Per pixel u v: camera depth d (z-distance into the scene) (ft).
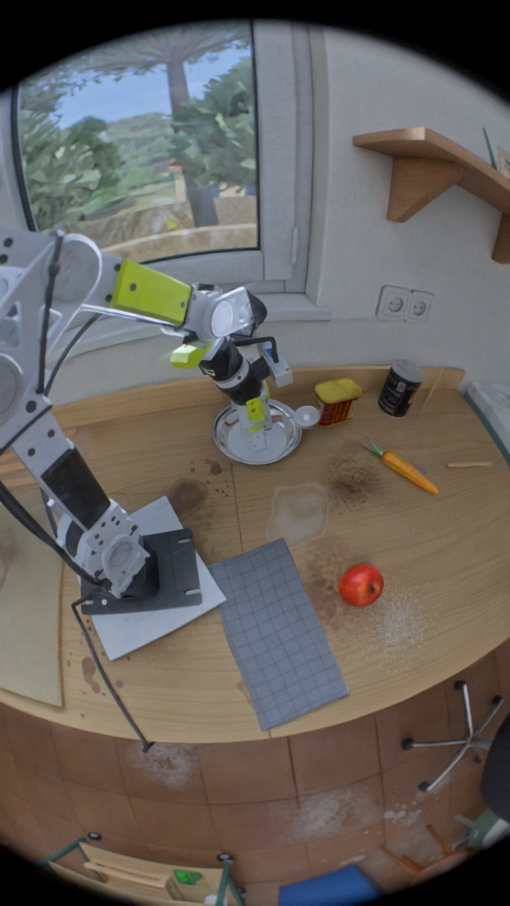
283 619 1.239
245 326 1.150
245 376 1.274
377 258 1.312
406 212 0.892
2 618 1.109
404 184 0.763
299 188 1.084
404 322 1.729
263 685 1.048
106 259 0.445
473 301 1.499
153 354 1.767
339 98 0.385
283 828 1.498
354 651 1.123
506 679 2.392
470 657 0.979
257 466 1.769
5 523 1.493
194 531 1.530
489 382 2.301
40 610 1.181
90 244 0.367
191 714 0.965
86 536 0.757
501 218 0.789
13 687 0.863
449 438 1.876
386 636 1.147
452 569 1.305
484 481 1.634
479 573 1.260
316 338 1.834
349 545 1.451
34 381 0.445
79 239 0.340
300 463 1.773
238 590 1.331
